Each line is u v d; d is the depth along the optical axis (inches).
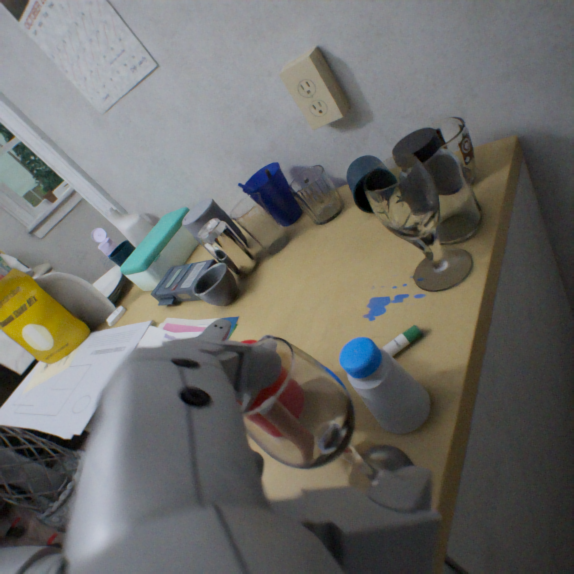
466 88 24.27
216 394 4.15
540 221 28.00
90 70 35.69
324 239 29.89
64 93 39.84
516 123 24.67
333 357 21.28
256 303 29.43
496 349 19.32
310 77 26.31
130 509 2.78
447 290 19.82
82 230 130.26
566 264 31.31
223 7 26.49
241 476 3.32
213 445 3.47
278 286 29.24
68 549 2.96
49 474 79.10
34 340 41.74
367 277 24.06
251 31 26.99
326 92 26.68
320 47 25.93
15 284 39.47
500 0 20.37
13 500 78.52
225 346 7.33
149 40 30.87
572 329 34.20
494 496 17.82
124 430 3.37
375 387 14.59
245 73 29.69
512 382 20.85
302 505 4.17
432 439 15.37
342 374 20.14
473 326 17.62
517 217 23.66
